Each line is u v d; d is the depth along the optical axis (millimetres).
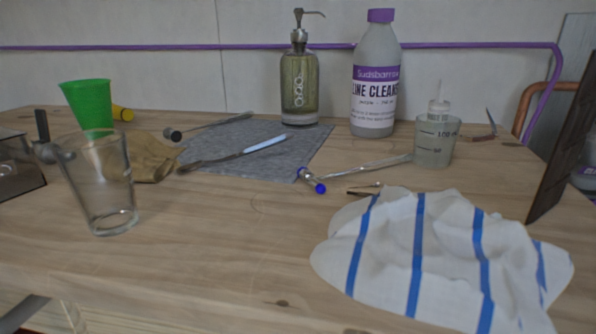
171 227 342
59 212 374
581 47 560
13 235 334
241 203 384
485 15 581
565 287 255
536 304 217
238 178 446
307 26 660
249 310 243
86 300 289
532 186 407
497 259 234
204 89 773
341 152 525
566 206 362
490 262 232
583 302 241
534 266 243
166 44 737
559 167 308
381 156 506
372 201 338
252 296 253
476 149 525
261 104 754
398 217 294
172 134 573
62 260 297
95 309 346
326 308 241
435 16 600
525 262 236
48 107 866
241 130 630
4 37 845
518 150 517
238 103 767
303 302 247
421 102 669
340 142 569
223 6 682
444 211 288
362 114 567
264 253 300
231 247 309
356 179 435
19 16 808
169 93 799
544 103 564
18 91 910
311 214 359
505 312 208
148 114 775
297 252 300
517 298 217
